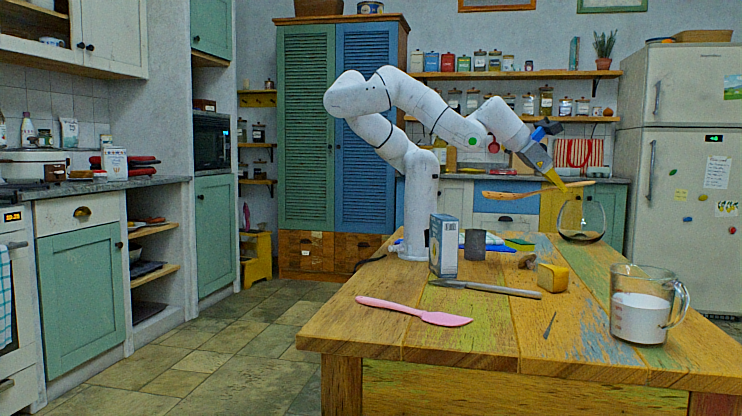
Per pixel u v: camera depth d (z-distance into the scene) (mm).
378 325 888
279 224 3929
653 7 3596
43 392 1985
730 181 3014
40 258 1942
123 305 2426
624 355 769
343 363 869
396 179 3739
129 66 2712
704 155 3028
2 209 1728
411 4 3966
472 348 790
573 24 3727
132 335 2512
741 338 2842
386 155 1381
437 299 1043
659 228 3134
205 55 3096
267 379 2286
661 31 3604
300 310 3252
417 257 1394
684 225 3100
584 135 3799
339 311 960
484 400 830
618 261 1415
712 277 3101
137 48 2780
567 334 855
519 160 3702
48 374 1997
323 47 3691
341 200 3794
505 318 931
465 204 3517
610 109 3588
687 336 848
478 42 3891
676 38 3307
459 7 3868
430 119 1245
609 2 3648
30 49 2099
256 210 4475
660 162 3087
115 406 2022
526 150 1235
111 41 2579
